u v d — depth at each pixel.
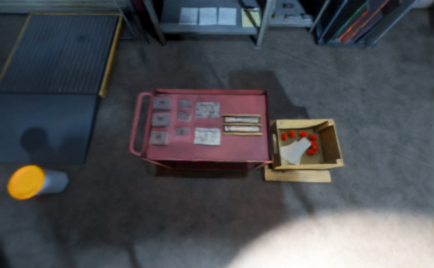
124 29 2.382
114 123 1.964
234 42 2.293
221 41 2.301
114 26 2.299
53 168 1.819
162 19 2.178
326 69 2.150
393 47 2.240
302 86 2.081
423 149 1.835
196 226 1.638
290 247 1.578
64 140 1.881
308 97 2.036
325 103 2.010
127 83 2.121
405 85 2.070
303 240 1.594
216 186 1.746
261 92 1.134
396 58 2.188
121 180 1.774
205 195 1.721
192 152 1.051
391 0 1.804
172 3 2.260
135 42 2.312
